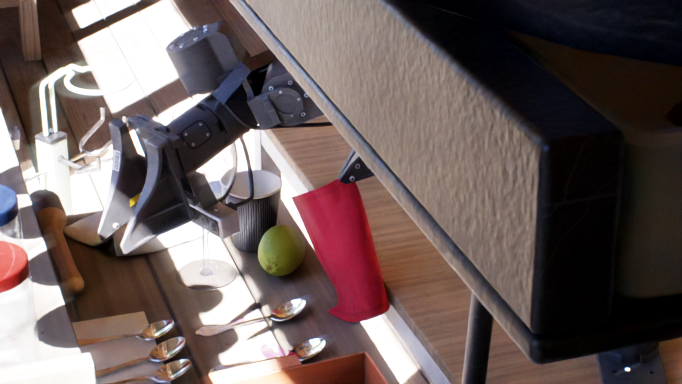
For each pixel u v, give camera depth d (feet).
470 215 0.480
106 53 15.171
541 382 5.531
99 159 10.648
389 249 6.394
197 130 5.198
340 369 5.484
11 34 15.614
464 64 0.474
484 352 1.077
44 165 11.151
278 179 6.602
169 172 5.091
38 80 14.560
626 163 0.445
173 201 5.172
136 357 5.887
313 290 6.343
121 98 14.194
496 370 5.598
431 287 6.121
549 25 0.490
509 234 0.452
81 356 3.903
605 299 0.448
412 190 0.529
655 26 0.470
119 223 5.266
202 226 5.395
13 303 4.446
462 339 5.782
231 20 15.996
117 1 16.486
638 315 0.459
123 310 6.196
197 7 16.334
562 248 0.435
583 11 0.479
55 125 11.095
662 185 0.446
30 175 12.174
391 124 0.541
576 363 5.641
